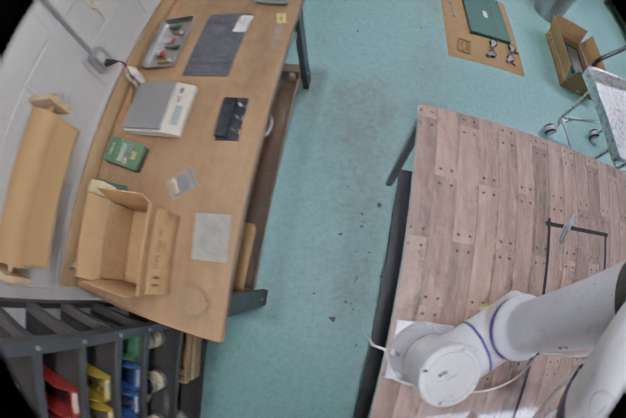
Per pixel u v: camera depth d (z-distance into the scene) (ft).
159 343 4.183
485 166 3.313
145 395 3.219
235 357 5.670
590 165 3.266
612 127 4.050
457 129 3.421
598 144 6.355
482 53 6.991
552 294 1.410
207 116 3.524
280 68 3.668
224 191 3.311
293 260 6.059
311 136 6.595
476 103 6.665
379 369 4.846
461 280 3.057
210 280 3.111
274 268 6.038
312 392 5.472
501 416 2.654
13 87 1.720
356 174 6.379
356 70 6.930
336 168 6.422
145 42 3.723
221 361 5.655
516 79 6.816
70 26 2.237
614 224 3.061
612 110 4.134
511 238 3.122
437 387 1.954
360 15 7.348
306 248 6.100
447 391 1.941
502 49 7.031
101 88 3.182
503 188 3.249
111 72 3.284
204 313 3.031
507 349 1.799
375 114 6.658
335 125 6.631
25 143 1.822
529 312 1.568
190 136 3.477
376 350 4.925
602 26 7.541
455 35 7.133
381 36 7.156
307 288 5.934
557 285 2.962
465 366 1.977
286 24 3.798
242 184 3.319
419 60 6.961
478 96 6.707
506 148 3.353
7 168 1.887
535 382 2.713
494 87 6.761
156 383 3.866
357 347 5.648
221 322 3.013
